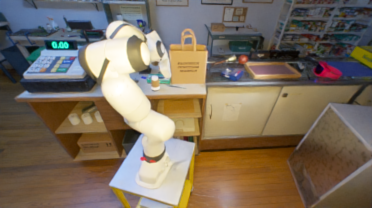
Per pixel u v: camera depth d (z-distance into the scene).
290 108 1.466
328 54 3.069
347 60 1.712
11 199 1.425
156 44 0.836
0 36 2.890
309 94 1.375
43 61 1.148
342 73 1.426
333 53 3.189
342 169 1.083
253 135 1.694
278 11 2.942
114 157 1.637
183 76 1.232
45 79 1.082
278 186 1.557
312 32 2.957
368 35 3.367
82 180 1.555
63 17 2.763
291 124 1.611
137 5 2.706
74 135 1.610
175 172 0.887
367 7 2.911
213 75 3.257
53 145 1.858
